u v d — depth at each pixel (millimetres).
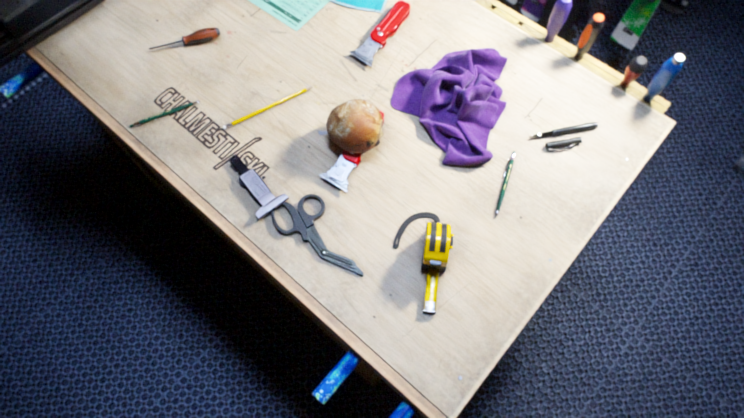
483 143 965
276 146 974
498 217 908
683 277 1719
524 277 862
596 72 1043
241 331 1669
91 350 1652
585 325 1660
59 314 1701
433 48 1065
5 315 1702
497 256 878
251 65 1054
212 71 1049
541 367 1614
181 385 1598
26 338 1670
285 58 1060
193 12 1115
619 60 2088
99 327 1681
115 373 1623
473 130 969
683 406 1566
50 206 1864
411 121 992
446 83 989
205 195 934
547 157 955
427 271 857
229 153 969
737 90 2028
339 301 850
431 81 970
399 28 1088
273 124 994
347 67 1048
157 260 1768
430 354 813
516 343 1640
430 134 968
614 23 2174
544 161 952
